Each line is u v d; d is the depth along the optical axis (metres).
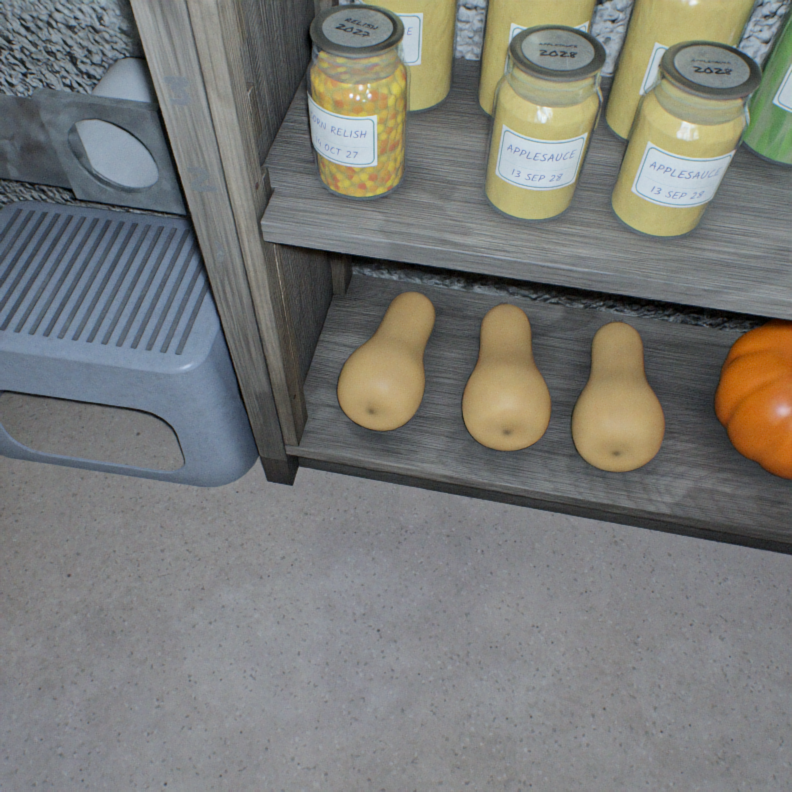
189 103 0.505
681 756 0.802
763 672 0.854
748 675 0.852
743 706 0.832
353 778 0.784
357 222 0.593
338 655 0.857
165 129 0.800
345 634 0.871
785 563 0.931
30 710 0.818
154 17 0.457
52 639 0.862
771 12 0.687
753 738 0.813
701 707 0.831
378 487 0.983
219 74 0.484
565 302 1.063
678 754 0.803
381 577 0.912
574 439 0.850
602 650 0.865
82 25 0.835
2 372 0.857
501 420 0.821
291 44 0.664
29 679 0.836
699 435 0.909
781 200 0.617
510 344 0.892
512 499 0.957
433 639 0.869
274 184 0.618
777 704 0.834
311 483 0.985
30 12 0.834
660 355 0.980
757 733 0.816
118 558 0.920
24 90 0.929
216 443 0.917
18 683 0.834
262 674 0.844
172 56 0.477
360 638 0.869
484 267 0.586
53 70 0.897
